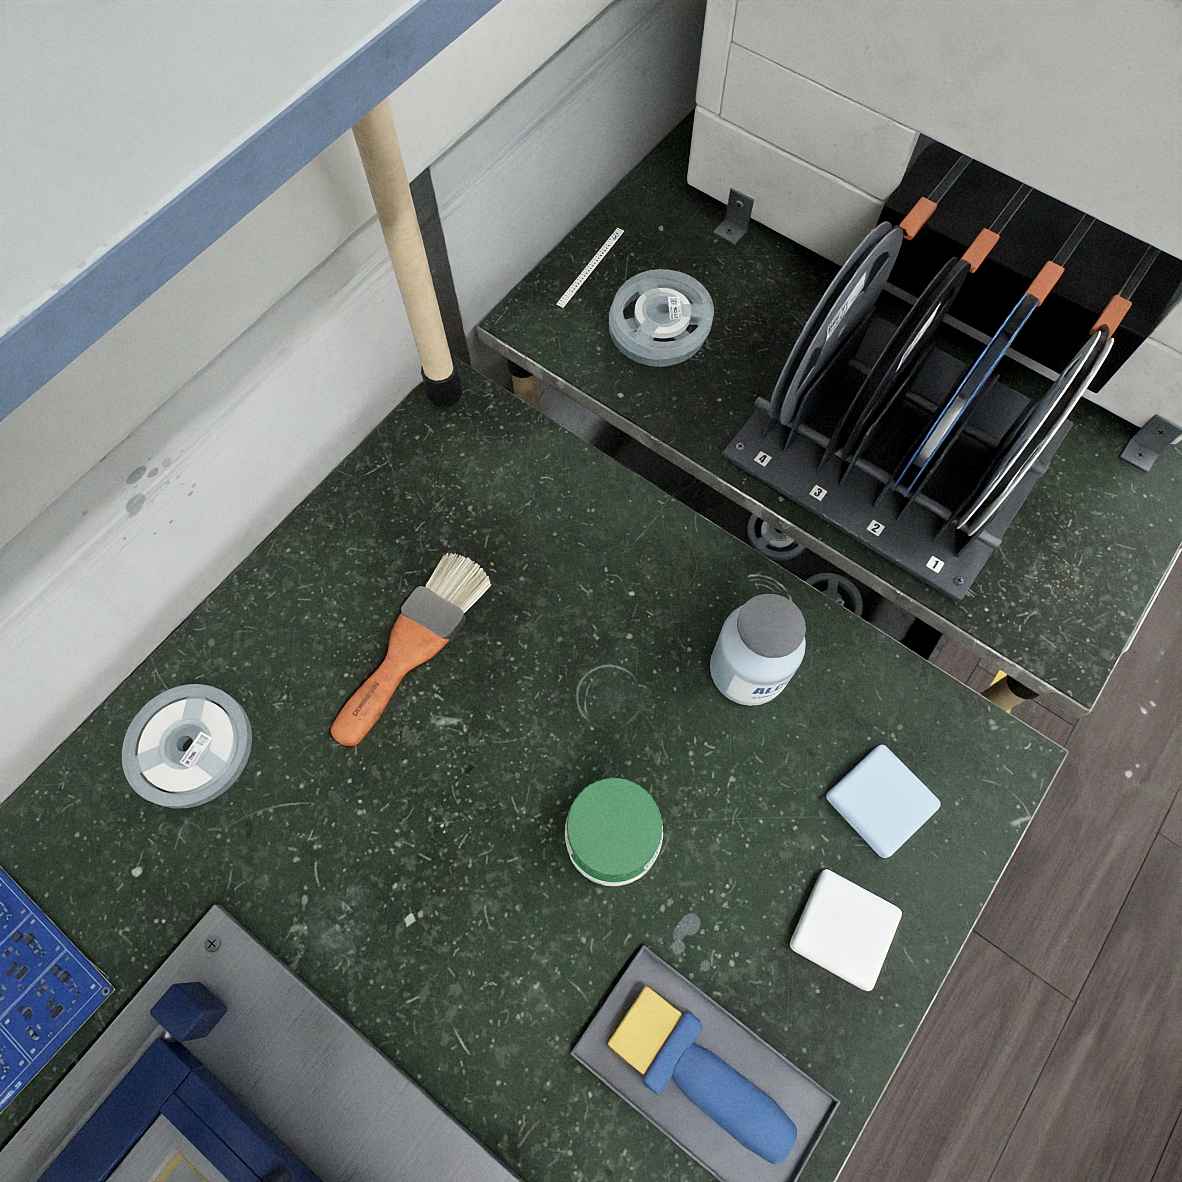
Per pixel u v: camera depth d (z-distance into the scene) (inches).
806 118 30.70
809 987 25.40
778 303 35.03
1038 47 24.40
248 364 27.52
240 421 28.71
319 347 29.86
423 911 26.21
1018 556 30.71
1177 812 56.19
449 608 29.28
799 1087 24.35
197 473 28.43
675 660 29.25
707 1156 23.72
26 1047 24.72
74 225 8.22
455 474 32.02
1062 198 27.24
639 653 29.35
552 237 38.58
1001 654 29.39
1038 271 29.21
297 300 27.69
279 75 9.00
